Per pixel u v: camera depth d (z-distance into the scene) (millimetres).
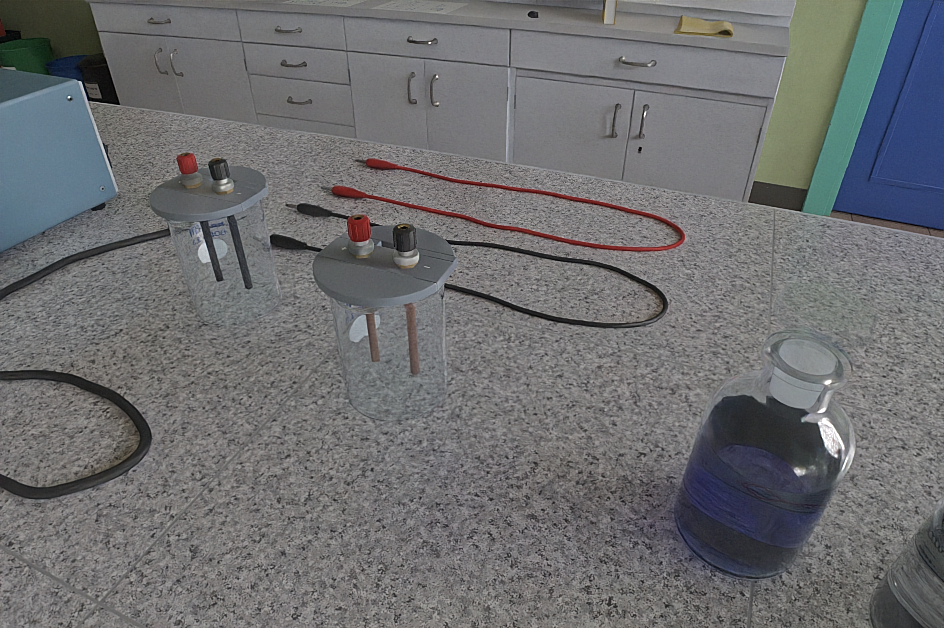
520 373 438
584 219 624
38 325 485
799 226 614
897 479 359
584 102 2117
